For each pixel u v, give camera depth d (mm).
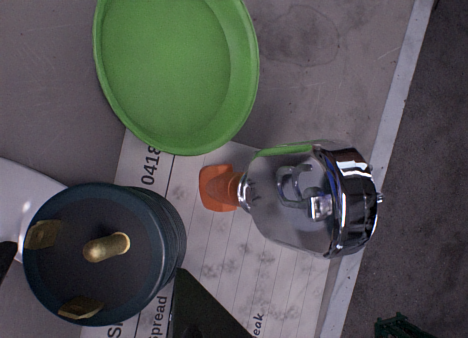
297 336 380
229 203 286
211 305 156
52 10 274
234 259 346
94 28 229
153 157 311
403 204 1620
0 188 252
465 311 1831
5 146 269
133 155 304
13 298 278
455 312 1803
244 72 325
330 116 377
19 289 279
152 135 278
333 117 378
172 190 319
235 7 303
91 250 134
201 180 320
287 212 202
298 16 354
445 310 1774
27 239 143
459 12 1669
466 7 1684
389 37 399
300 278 376
